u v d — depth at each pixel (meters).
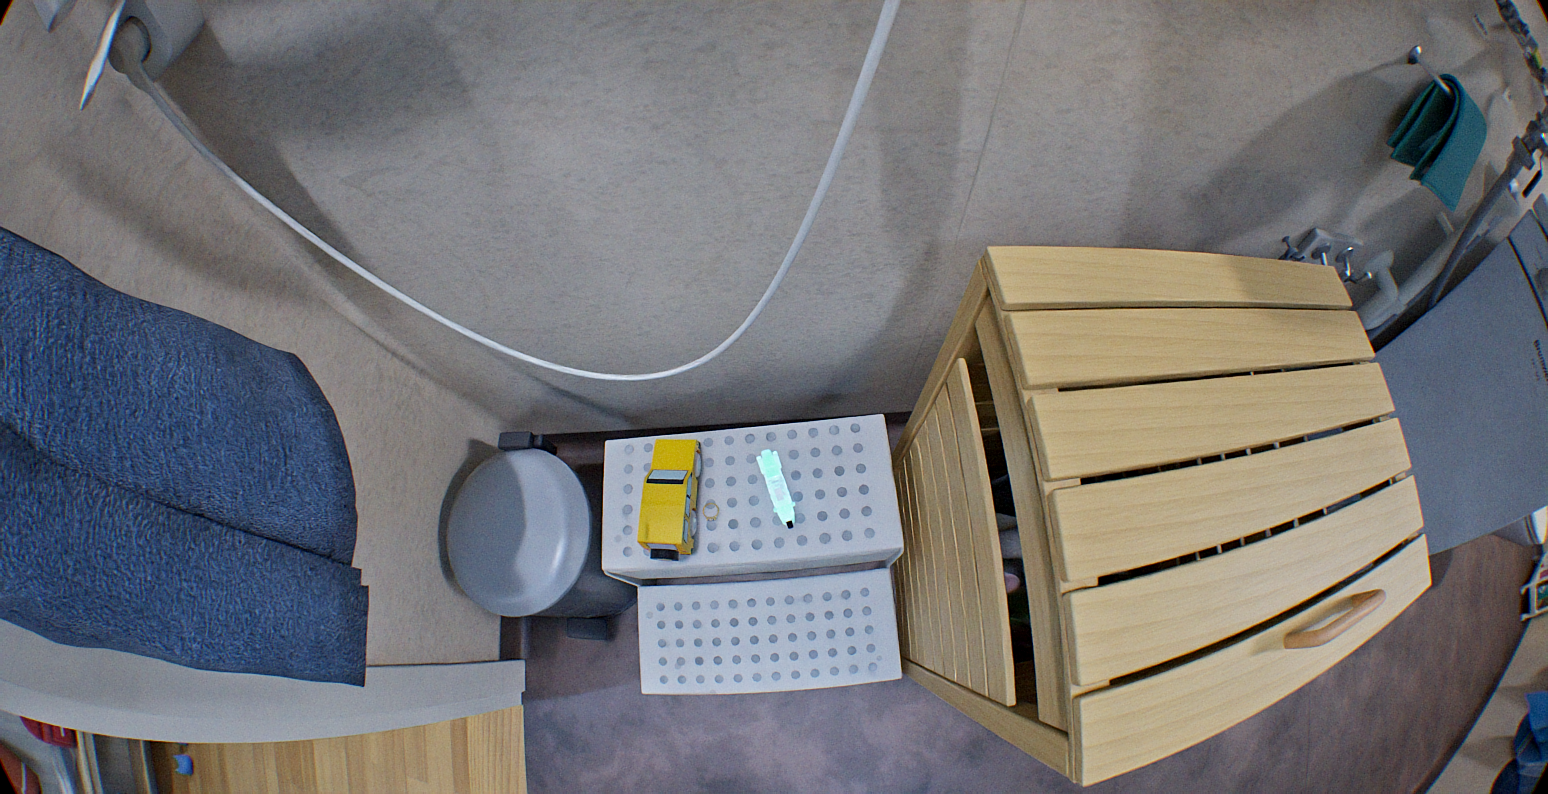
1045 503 0.237
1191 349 0.254
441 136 0.289
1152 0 0.199
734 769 0.653
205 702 0.179
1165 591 0.199
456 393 0.669
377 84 0.234
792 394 0.735
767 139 0.331
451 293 0.461
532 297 0.483
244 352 0.216
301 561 0.221
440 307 0.480
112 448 0.098
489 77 0.256
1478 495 0.220
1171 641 0.188
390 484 0.514
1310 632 0.153
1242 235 0.392
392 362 0.535
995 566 0.323
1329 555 0.184
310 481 0.242
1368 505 0.189
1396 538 0.172
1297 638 0.161
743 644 0.626
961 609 0.397
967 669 0.373
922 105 0.303
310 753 0.627
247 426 0.198
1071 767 0.179
